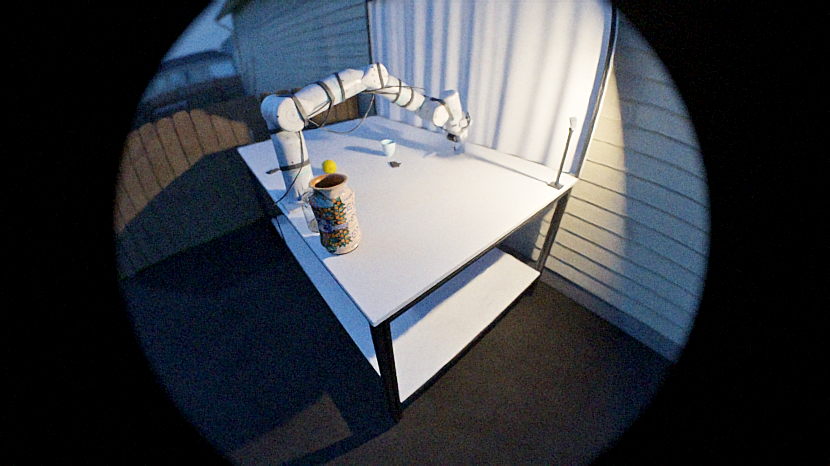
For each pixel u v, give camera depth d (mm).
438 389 1316
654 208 1151
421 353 1238
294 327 1635
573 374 1329
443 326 1356
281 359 1454
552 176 1297
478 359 1444
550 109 1277
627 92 1050
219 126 2045
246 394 1275
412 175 1337
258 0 4007
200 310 1725
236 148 2213
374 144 1759
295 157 1010
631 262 1333
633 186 1193
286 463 1018
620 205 1277
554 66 1167
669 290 1200
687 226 1043
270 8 3729
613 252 1399
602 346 1447
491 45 1361
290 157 1001
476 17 1343
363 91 1118
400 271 781
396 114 2249
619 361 1355
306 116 901
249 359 1444
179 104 5536
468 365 1418
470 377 1362
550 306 1717
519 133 1463
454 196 1147
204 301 1793
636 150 1118
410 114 2108
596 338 1494
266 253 2238
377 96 2365
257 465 989
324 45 2899
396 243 890
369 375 1385
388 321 702
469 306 1455
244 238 2423
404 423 1184
